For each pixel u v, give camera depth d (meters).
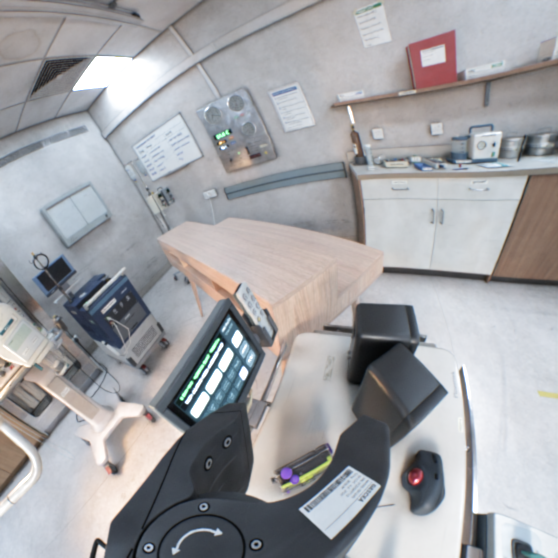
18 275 2.035
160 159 2.337
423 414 0.130
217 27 0.738
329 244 0.809
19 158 1.782
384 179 0.754
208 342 0.418
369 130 0.786
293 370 0.484
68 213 2.243
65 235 2.262
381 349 0.260
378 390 0.215
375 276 0.629
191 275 1.344
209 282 1.113
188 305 2.440
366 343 0.279
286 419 0.408
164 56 1.194
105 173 2.556
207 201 2.471
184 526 0.052
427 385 0.146
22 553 0.921
